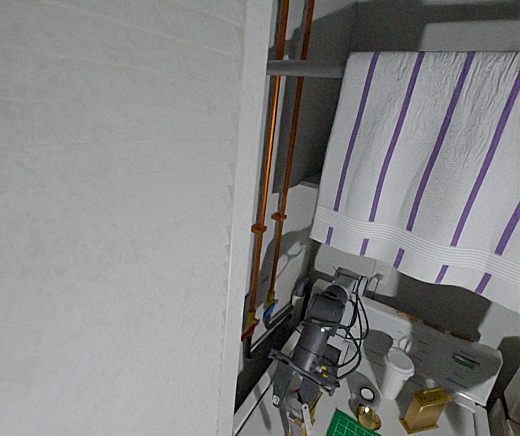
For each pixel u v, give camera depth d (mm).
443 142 424
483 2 863
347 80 470
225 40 301
